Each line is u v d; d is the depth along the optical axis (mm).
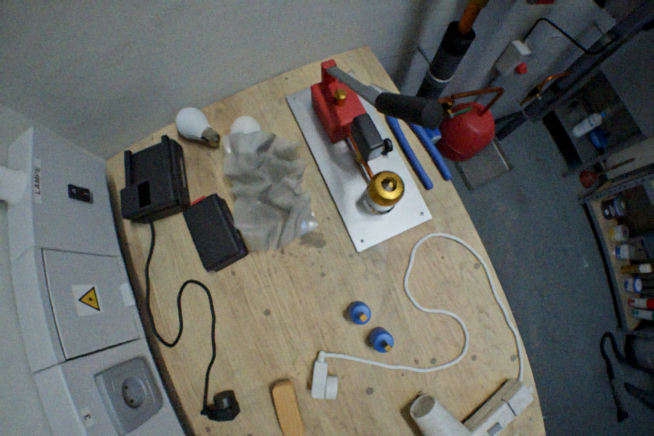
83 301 245
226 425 370
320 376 353
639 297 1104
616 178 1181
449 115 688
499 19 492
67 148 288
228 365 386
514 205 1325
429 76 509
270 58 422
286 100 456
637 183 850
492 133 835
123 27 246
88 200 302
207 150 444
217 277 408
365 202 404
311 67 467
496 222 1313
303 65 471
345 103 385
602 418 1082
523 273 1265
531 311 1231
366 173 421
